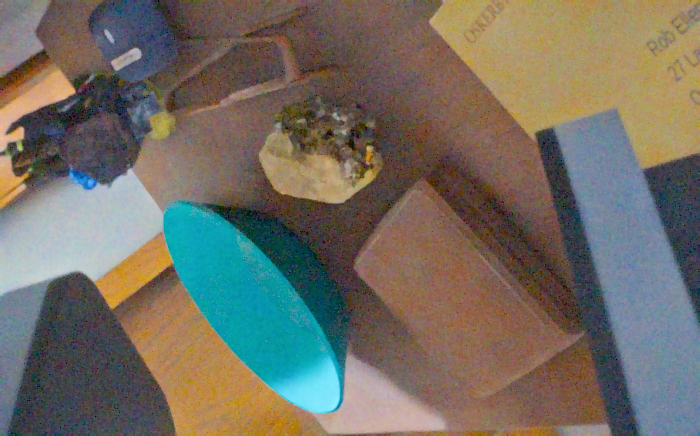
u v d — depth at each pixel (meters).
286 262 0.599
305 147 0.476
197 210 0.647
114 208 2.020
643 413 0.062
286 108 0.499
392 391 0.669
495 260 0.466
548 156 0.084
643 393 0.063
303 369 0.691
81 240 1.986
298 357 0.695
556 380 0.522
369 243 0.536
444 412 0.634
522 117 0.409
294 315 0.692
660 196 0.082
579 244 0.075
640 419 0.062
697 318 0.072
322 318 0.600
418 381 0.634
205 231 0.679
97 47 0.685
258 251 0.591
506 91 0.407
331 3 0.471
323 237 0.612
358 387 0.704
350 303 0.637
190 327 2.109
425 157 0.491
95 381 0.093
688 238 0.078
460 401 0.610
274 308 0.706
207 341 2.118
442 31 0.413
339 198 0.487
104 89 0.667
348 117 0.486
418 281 0.523
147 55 0.582
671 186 0.083
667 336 0.066
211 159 0.659
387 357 0.645
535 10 0.369
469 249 0.474
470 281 0.488
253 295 0.708
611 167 0.080
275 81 0.471
